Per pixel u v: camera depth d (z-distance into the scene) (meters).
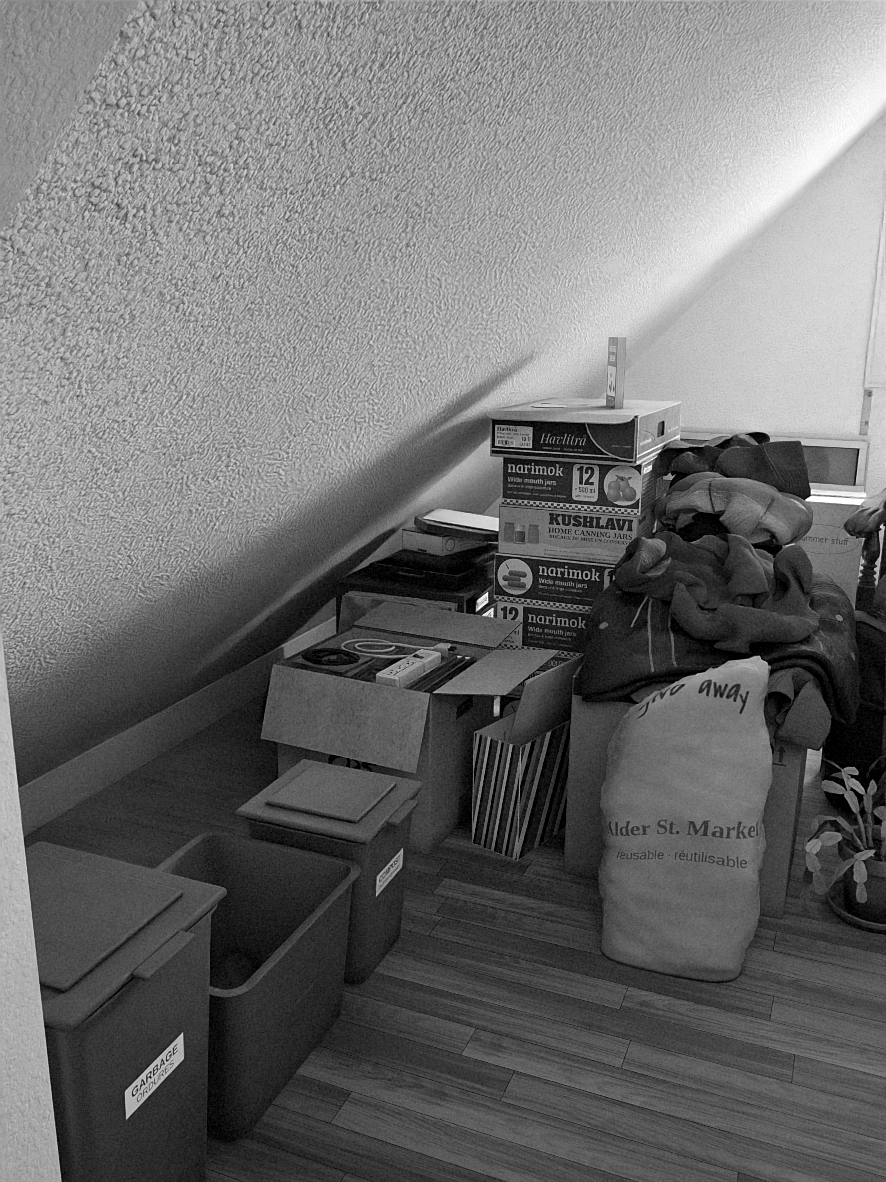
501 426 2.565
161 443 1.323
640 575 2.059
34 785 2.311
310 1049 1.626
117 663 2.034
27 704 1.820
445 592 2.779
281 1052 1.525
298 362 1.438
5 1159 0.957
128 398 1.156
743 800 1.730
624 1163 1.431
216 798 2.498
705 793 1.736
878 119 3.383
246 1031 1.406
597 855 2.138
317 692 2.255
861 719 2.367
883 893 1.966
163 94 0.789
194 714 2.863
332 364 1.542
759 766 1.717
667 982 1.825
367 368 1.676
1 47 0.645
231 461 1.567
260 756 2.739
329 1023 1.682
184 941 1.183
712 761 1.729
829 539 3.360
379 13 0.906
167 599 1.923
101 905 1.235
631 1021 1.722
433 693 2.149
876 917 1.990
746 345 3.719
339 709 2.227
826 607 2.135
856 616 2.359
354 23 0.892
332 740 2.225
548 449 2.530
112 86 0.743
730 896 1.771
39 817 2.336
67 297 0.914
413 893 2.098
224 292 1.117
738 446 2.600
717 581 2.153
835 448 3.688
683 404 3.853
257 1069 1.459
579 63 1.302
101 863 1.344
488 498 4.013
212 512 1.700
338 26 0.879
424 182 1.257
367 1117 1.508
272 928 1.765
